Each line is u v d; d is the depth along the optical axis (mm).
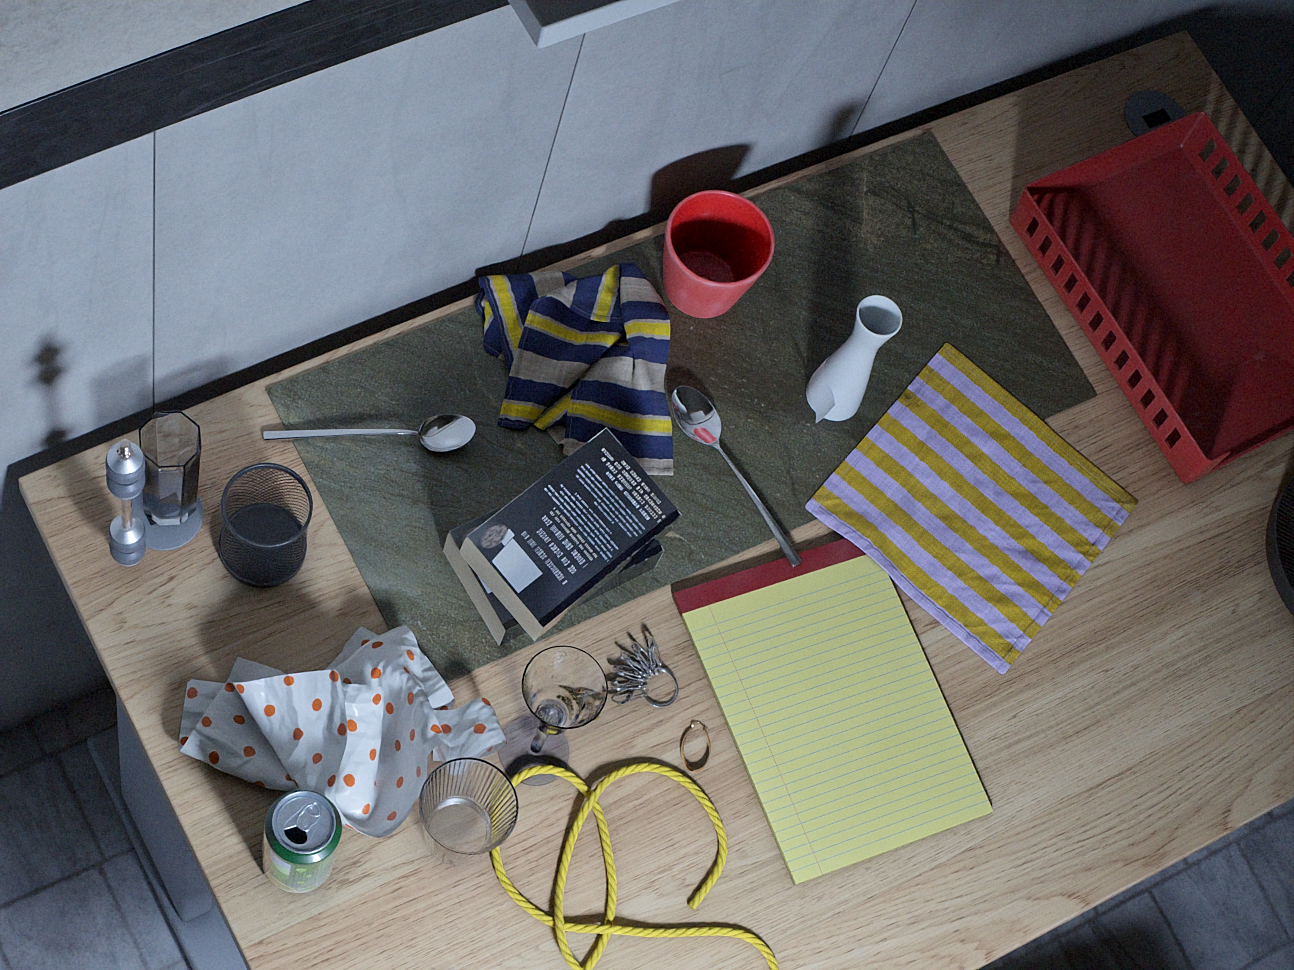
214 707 2072
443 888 2061
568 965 2050
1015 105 2390
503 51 1881
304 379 2201
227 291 2050
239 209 1923
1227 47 2621
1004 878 2115
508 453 2197
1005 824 2132
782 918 2082
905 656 2166
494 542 2062
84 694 2840
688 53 2033
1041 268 2322
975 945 2092
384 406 2200
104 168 1761
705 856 2093
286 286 2096
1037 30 2329
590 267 2270
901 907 2096
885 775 2127
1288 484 2248
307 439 2181
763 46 2086
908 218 2327
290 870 1972
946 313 2295
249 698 2053
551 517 2075
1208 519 2256
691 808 2106
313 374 2203
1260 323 2332
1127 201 2362
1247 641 2218
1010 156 2368
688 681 2145
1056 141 2381
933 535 2216
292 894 2046
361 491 2170
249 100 1770
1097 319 2311
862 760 2129
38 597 2489
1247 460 2282
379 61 1806
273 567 2137
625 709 2130
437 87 1887
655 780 2111
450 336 2230
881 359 2271
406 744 2042
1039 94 2399
